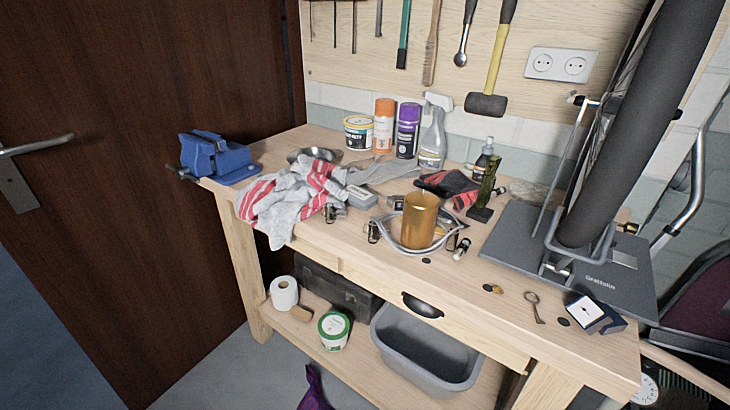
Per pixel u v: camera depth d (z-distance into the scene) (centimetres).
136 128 85.7
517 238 65.4
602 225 40.6
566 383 53.4
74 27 69.2
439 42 87.8
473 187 77.6
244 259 114.3
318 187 77.5
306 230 72.1
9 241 71.0
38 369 129.8
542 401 58.3
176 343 119.5
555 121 79.6
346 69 109.6
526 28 74.9
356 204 76.4
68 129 73.7
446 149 102.5
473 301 53.2
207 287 123.9
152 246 99.8
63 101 71.5
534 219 71.4
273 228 73.0
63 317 84.8
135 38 79.2
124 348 102.4
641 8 62.6
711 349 120.7
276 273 158.8
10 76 63.5
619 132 33.7
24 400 119.5
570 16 69.4
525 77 79.3
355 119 108.9
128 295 98.1
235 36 101.5
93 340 93.3
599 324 46.3
